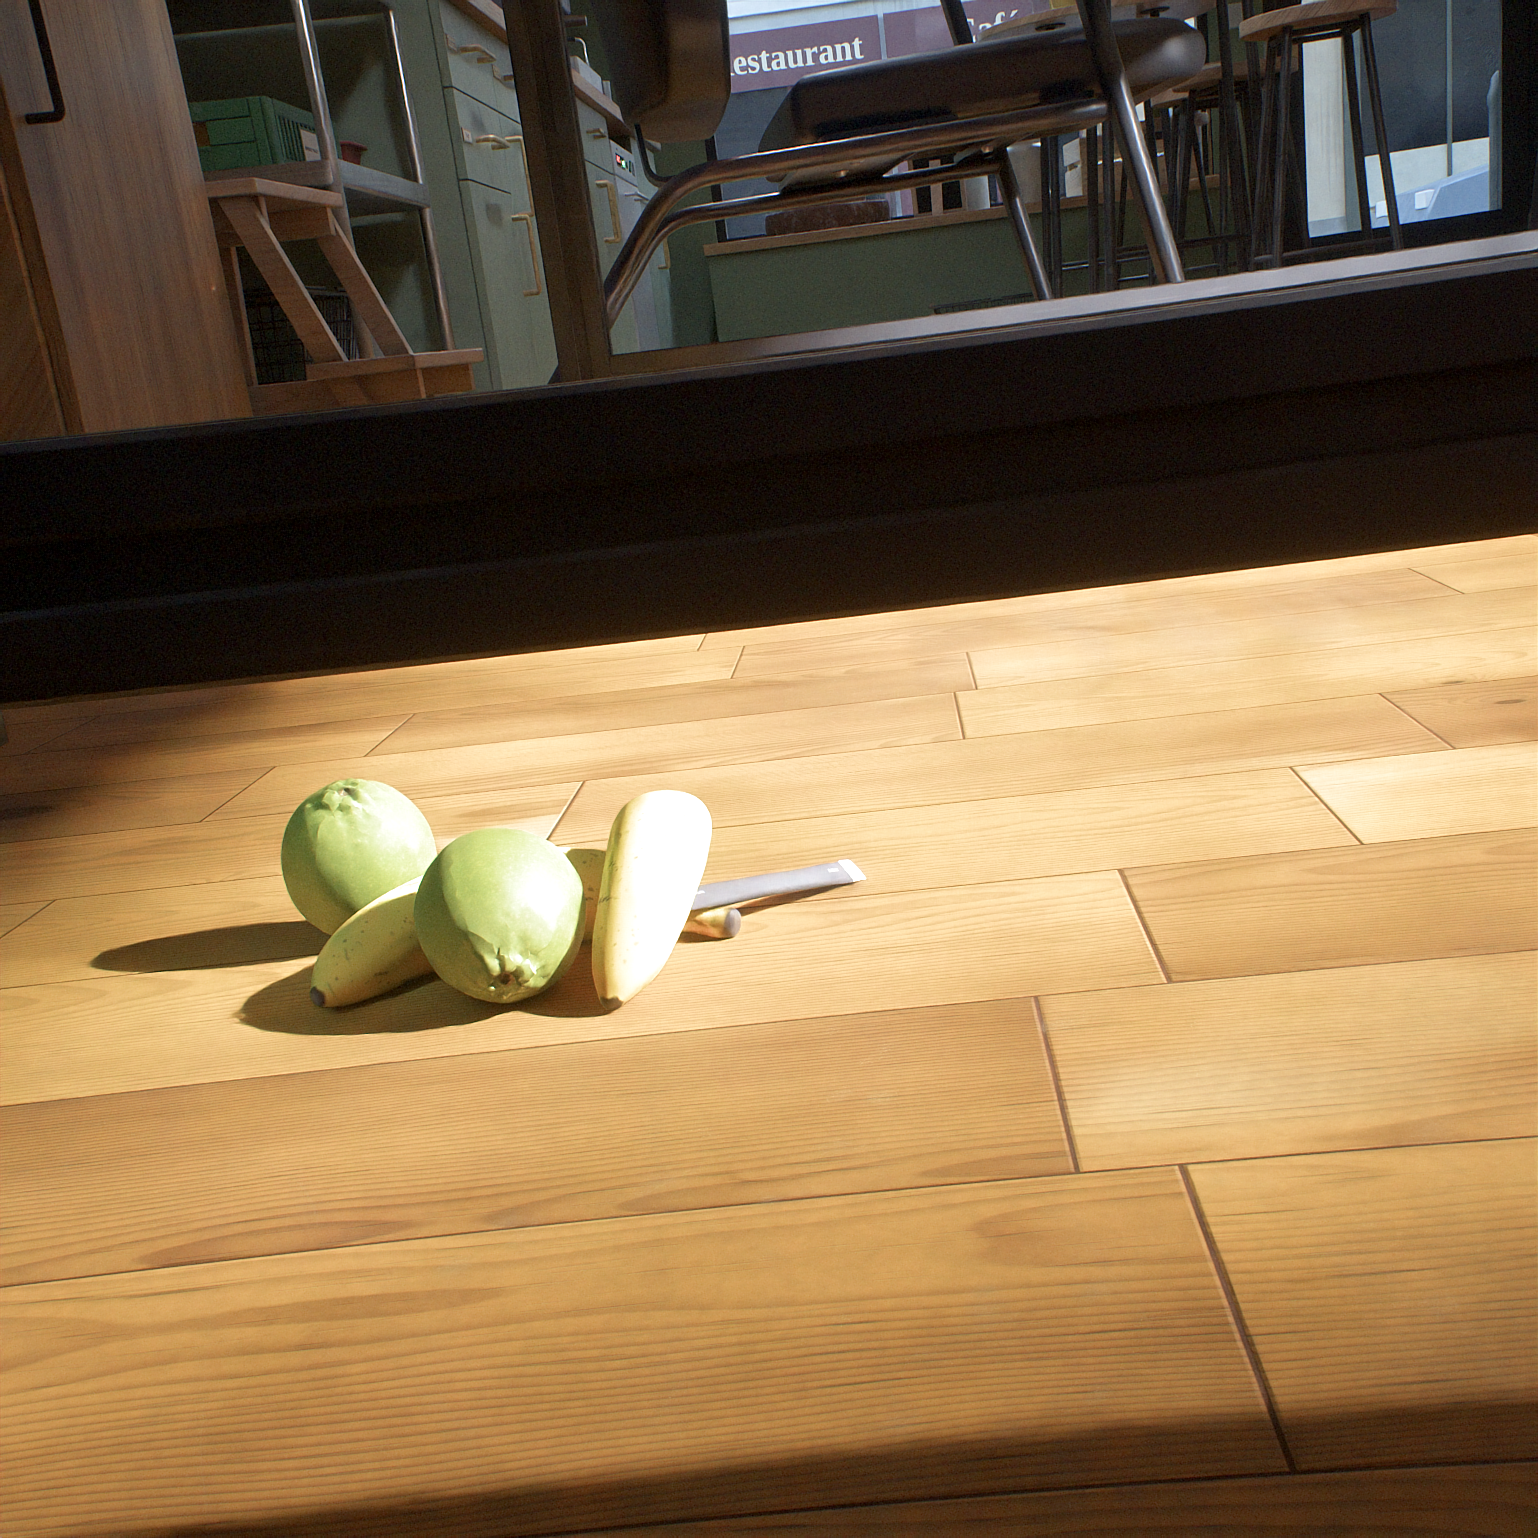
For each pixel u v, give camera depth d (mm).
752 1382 442
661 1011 691
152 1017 759
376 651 345
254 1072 683
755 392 332
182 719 1453
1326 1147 524
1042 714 1107
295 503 339
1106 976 671
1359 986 635
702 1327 469
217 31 3715
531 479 337
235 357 2607
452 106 3730
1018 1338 446
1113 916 735
